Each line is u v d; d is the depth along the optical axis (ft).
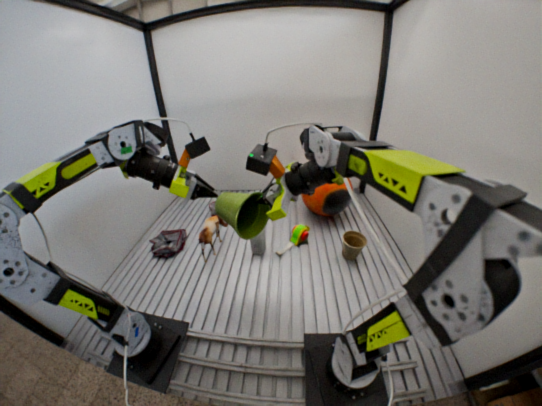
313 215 2.946
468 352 0.966
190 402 2.676
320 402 0.964
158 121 2.880
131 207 2.408
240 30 2.168
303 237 2.353
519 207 0.242
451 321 0.317
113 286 1.854
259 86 2.640
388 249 2.231
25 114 0.947
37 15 0.778
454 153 1.296
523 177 0.716
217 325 1.556
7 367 2.280
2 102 0.753
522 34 0.524
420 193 0.409
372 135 2.816
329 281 1.918
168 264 2.178
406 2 1.449
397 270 0.482
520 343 0.614
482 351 0.853
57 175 0.584
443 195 0.335
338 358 0.978
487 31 0.732
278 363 1.275
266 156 1.160
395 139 2.274
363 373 0.865
